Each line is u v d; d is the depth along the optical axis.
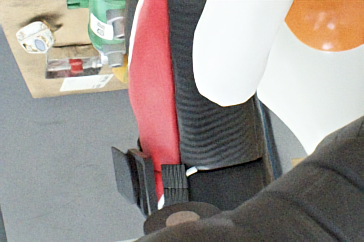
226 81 0.163
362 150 0.062
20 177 1.061
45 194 1.063
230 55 0.156
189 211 0.102
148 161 0.178
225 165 0.176
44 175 1.082
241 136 0.178
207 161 0.174
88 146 1.147
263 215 0.054
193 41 0.176
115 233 1.075
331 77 0.328
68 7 0.503
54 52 0.662
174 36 0.179
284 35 0.330
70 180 1.098
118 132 1.184
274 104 0.362
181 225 0.053
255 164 0.182
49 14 0.534
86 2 0.498
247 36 0.149
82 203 1.083
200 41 0.168
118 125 1.192
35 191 1.058
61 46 0.671
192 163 0.174
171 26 0.180
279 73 0.340
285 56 0.332
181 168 0.173
